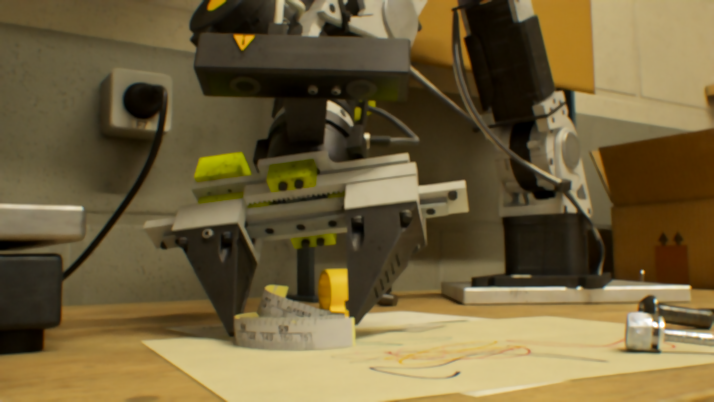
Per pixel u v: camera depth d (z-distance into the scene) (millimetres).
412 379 247
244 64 383
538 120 703
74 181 736
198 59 384
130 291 759
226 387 236
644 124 1289
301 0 497
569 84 921
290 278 866
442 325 442
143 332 431
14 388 242
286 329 331
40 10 731
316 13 464
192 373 267
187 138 808
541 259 720
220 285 385
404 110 985
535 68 689
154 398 221
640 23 1307
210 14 434
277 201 434
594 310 566
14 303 329
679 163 912
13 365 297
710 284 889
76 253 733
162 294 778
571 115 1012
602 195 1207
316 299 717
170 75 802
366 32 489
